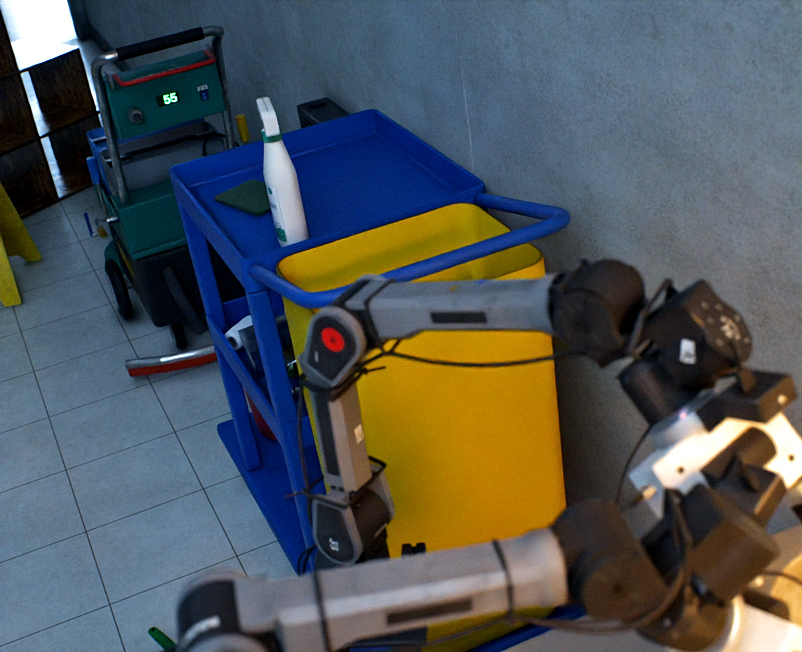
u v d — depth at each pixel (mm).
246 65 3798
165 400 3443
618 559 832
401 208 2234
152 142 3615
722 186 1571
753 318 1601
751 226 1539
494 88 2130
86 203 4864
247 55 3744
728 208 1574
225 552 2810
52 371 3693
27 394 3594
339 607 824
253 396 2347
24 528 3013
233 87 4070
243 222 2290
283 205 2108
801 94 1367
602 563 833
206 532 2886
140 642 2590
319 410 1293
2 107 4858
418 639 1390
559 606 2262
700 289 1001
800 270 1473
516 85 2044
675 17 1549
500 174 2225
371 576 845
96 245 4480
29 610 2738
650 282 1830
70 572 2834
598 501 893
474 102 2231
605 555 838
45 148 5539
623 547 840
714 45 1490
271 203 2125
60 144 5257
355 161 2472
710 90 1528
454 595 833
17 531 3006
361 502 1380
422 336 1839
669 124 1642
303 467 1327
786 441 1054
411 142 2411
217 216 2334
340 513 1333
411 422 1897
